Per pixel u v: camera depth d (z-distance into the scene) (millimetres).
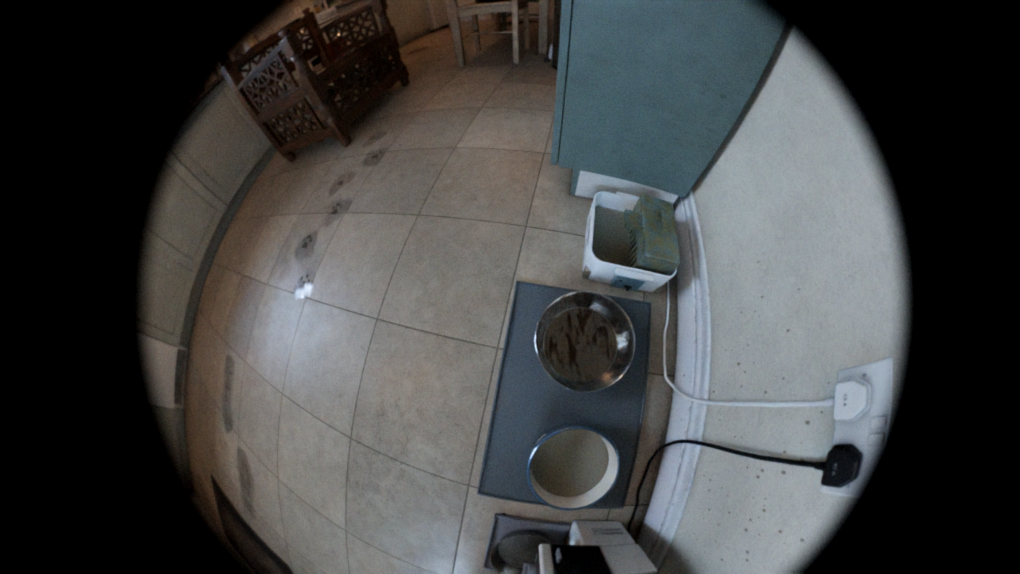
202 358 511
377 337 554
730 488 227
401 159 769
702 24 143
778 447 173
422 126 842
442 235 642
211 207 590
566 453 445
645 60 262
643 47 238
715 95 265
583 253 614
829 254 143
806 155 151
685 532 264
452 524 406
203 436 368
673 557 246
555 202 669
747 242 329
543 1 747
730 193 375
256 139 751
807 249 185
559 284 588
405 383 519
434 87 999
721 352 376
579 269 600
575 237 630
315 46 552
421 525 401
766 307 272
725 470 258
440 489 437
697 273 491
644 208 490
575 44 271
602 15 201
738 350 327
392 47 753
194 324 575
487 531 402
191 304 559
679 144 414
